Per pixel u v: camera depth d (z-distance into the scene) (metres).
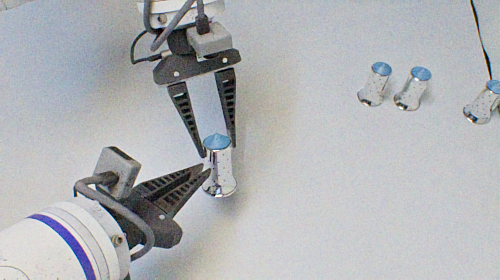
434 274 0.630
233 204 0.680
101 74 0.830
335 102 0.820
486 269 0.639
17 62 0.837
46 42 0.875
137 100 0.796
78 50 0.866
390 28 0.961
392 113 0.812
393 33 0.951
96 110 0.777
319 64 0.880
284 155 0.741
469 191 0.718
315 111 0.804
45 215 0.368
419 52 0.919
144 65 0.851
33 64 0.836
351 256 0.639
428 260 0.642
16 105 0.774
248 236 0.649
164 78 0.504
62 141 0.733
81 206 0.389
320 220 0.672
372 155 0.751
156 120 0.771
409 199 0.703
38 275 0.324
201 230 0.651
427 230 0.671
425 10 1.008
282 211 0.677
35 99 0.785
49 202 0.665
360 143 0.765
